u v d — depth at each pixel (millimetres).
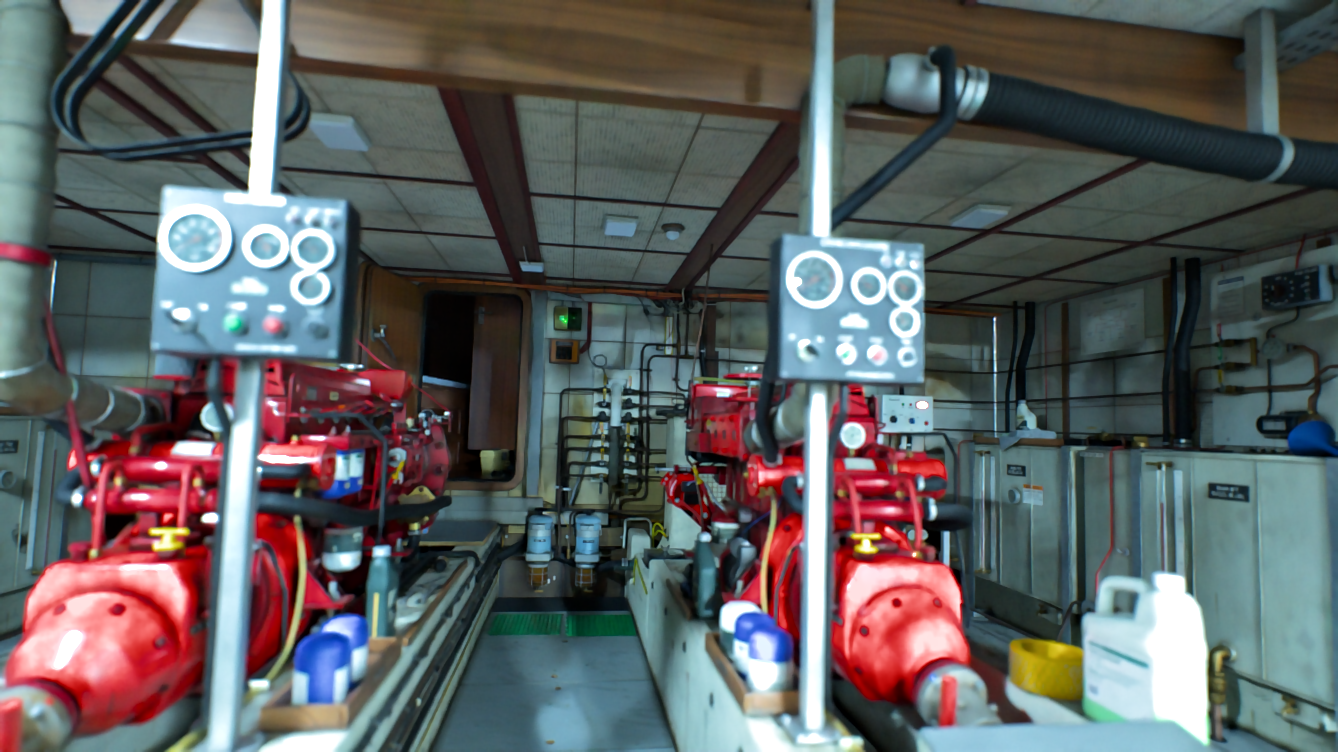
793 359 1105
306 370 1846
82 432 1443
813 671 1155
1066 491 2745
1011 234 2447
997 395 4043
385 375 2470
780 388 2067
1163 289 2914
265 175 1072
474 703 2129
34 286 1226
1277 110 1556
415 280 3480
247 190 2202
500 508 3539
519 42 1414
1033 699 1370
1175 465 2261
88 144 1201
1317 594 1820
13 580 2529
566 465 3654
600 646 2717
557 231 2612
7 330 1190
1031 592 2932
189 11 1319
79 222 2688
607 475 3603
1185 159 1514
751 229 2509
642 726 2003
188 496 1332
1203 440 2717
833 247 1128
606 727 1989
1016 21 1598
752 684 1279
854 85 1451
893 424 3518
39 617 1173
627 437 3587
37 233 1231
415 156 1911
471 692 2215
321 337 996
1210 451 2368
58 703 1040
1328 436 1905
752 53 1492
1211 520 2127
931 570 1463
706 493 2175
